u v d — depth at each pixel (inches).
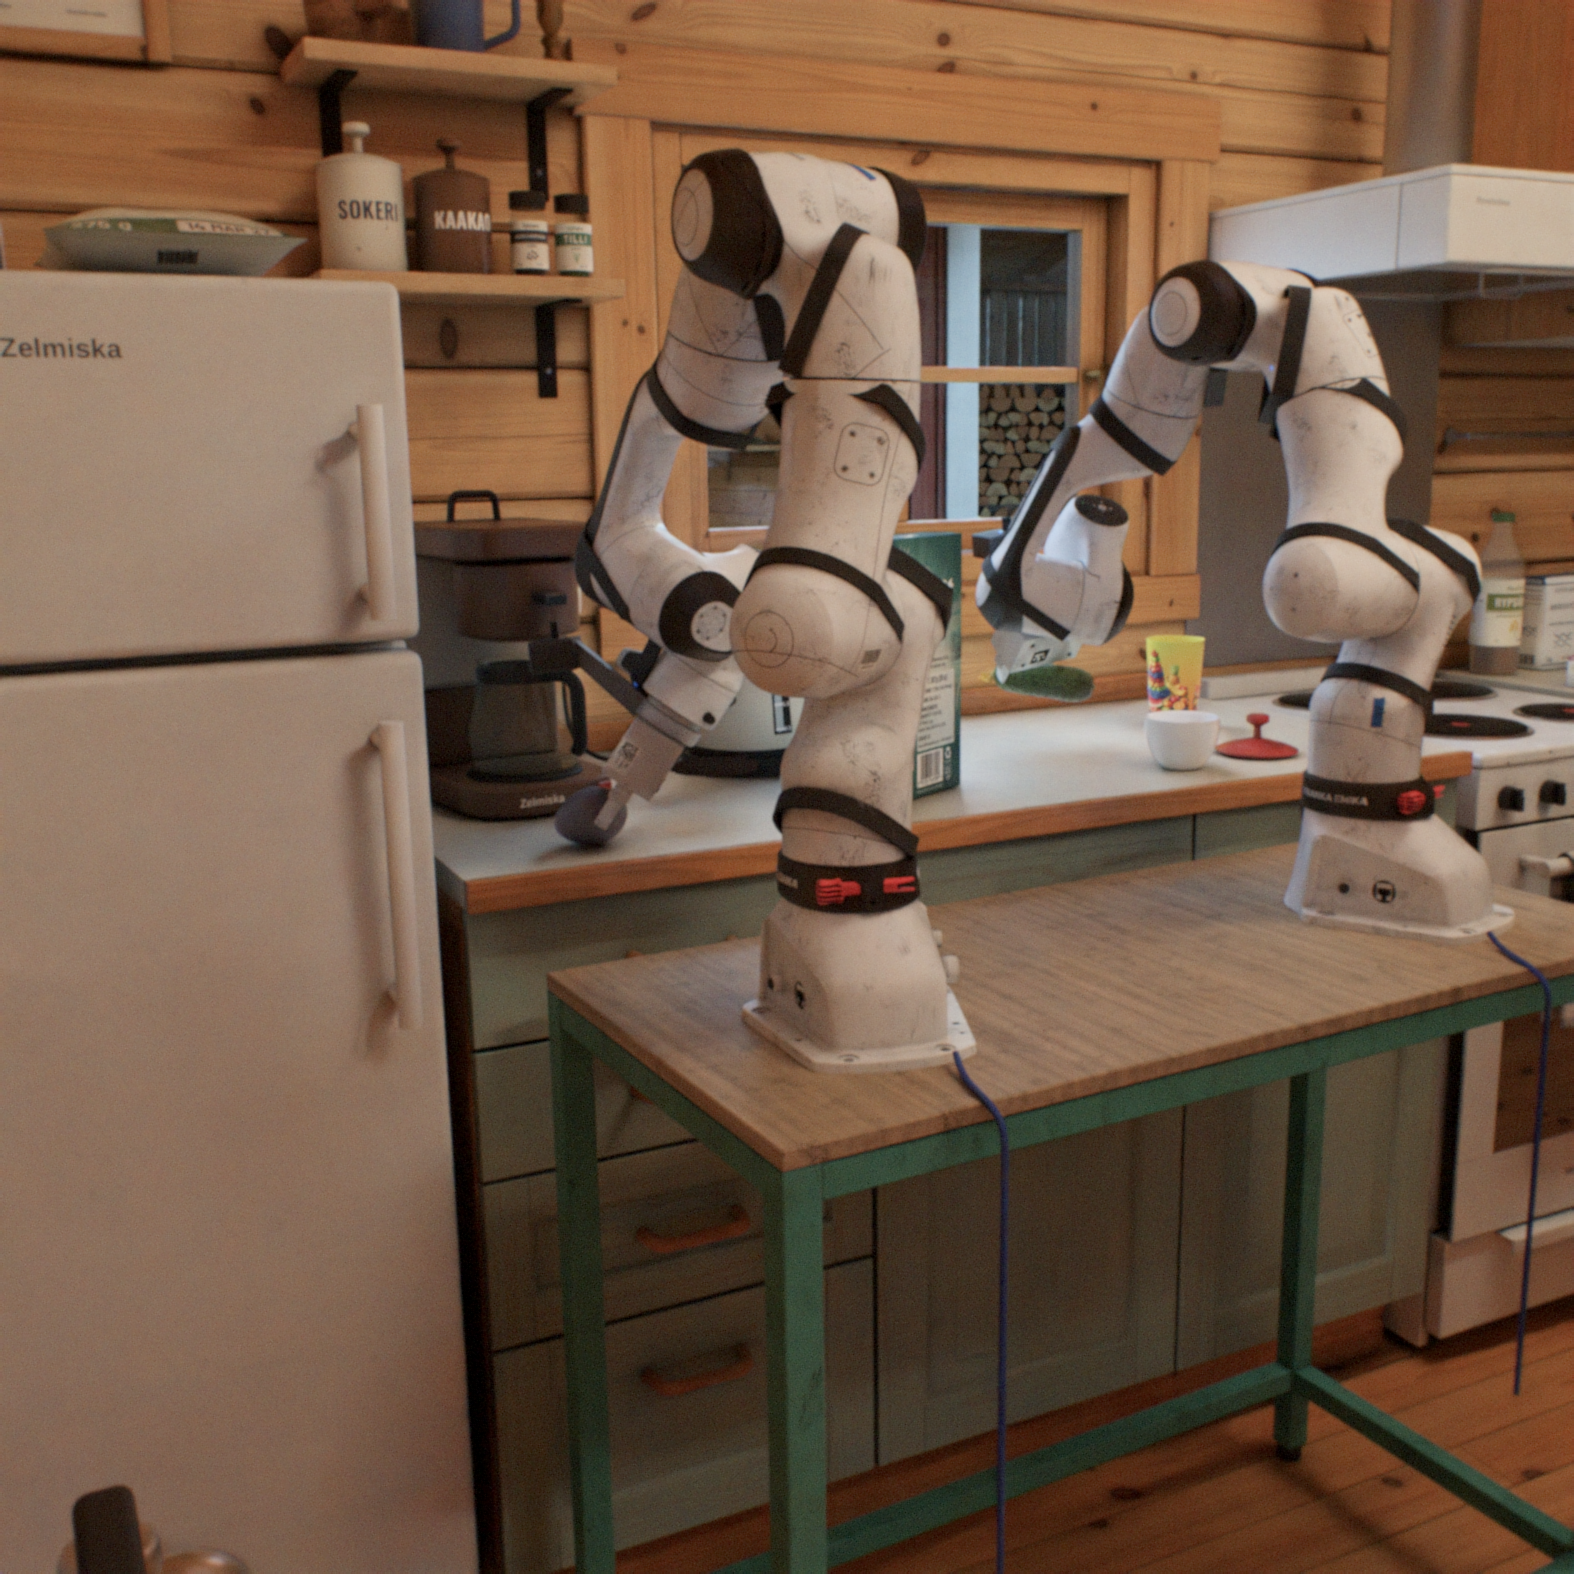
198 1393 60.06
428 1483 64.84
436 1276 63.41
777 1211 45.58
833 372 49.76
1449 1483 75.05
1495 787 85.95
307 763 57.75
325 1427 62.49
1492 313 105.92
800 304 50.21
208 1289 59.53
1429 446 110.55
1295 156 102.16
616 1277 68.42
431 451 81.45
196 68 74.50
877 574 50.47
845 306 49.40
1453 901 62.88
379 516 54.98
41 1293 56.94
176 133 73.92
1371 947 62.05
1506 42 102.87
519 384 82.80
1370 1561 76.92
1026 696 99.24
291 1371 61.49
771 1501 48.16
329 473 56.33
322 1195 60.80
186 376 53.78
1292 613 62.37
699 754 81.61
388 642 60.83
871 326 49.51
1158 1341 82.93
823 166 51.82
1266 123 100.23
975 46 90.66
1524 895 68.74
